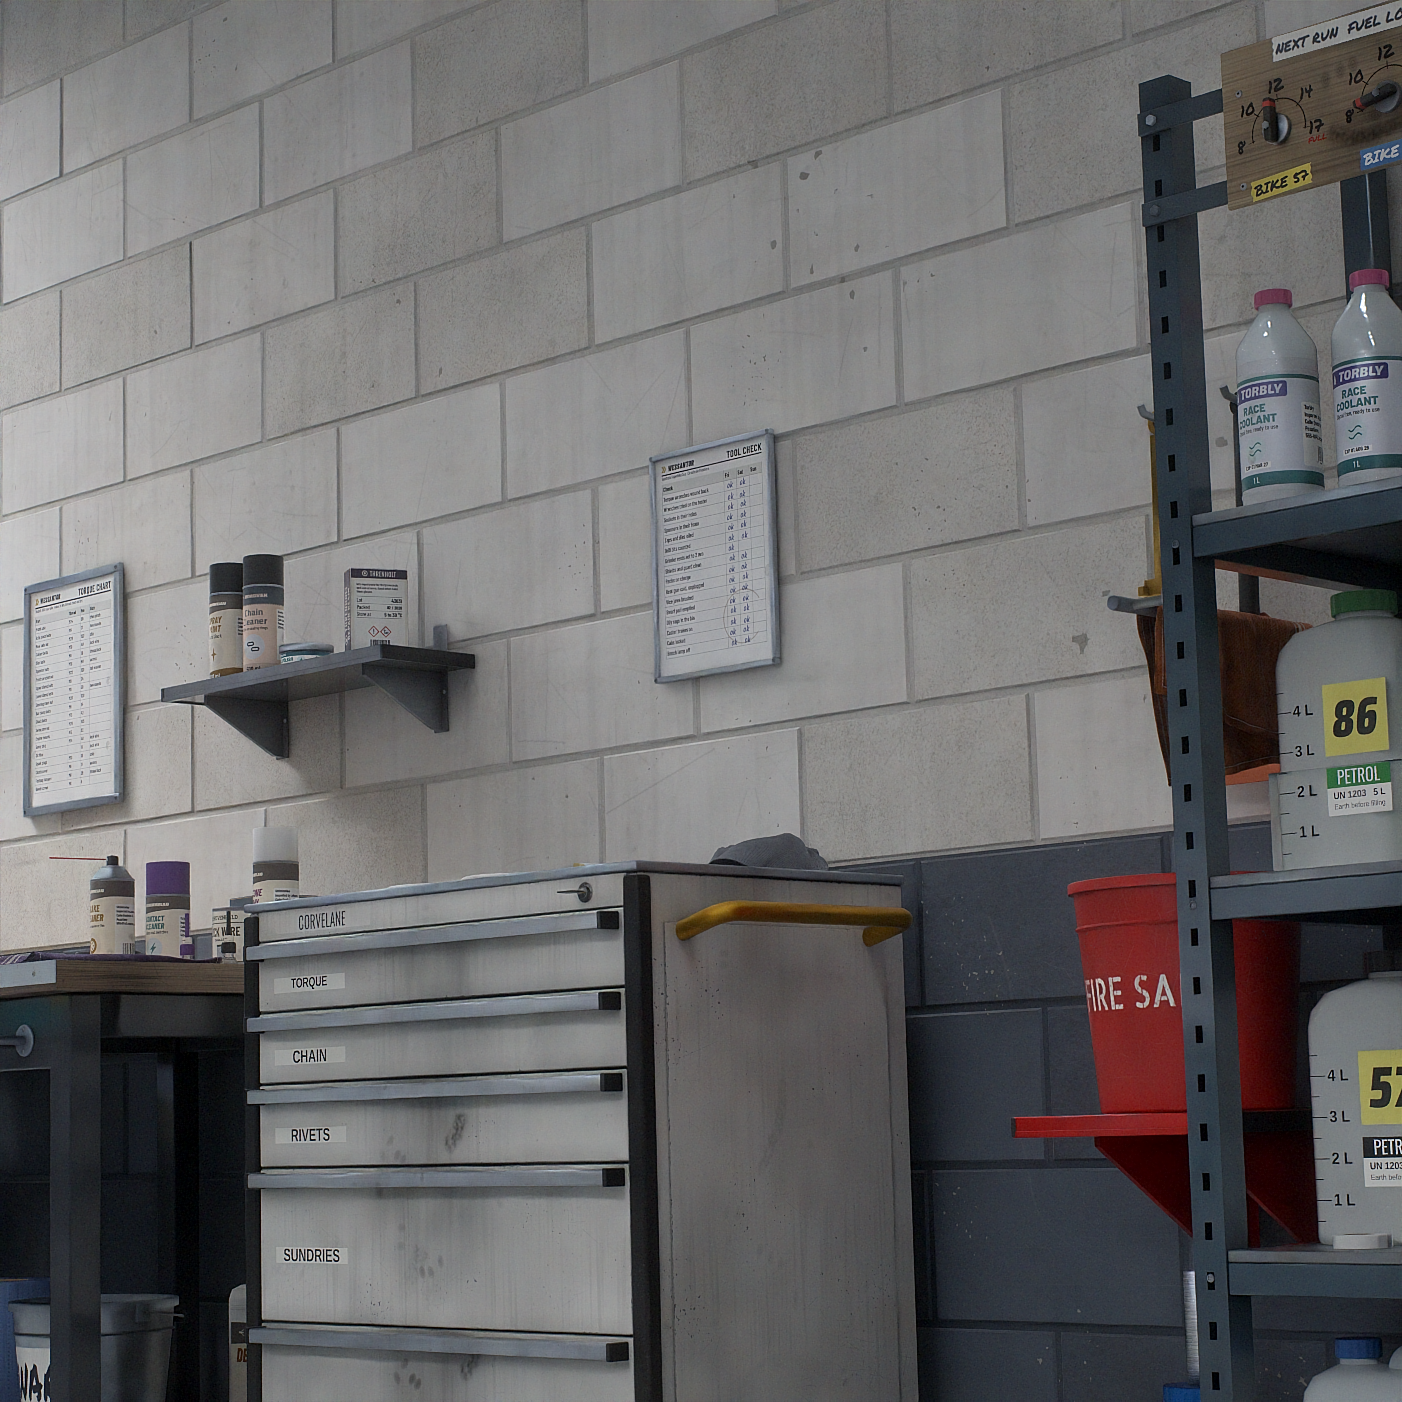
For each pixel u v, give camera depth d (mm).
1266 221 3729
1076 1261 3811
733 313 4373
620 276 4542
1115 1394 3754
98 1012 4173
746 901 3653
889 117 4188
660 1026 3642
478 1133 3806
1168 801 3766
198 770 5195
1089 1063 3821
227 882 5113
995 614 3983
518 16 4754
